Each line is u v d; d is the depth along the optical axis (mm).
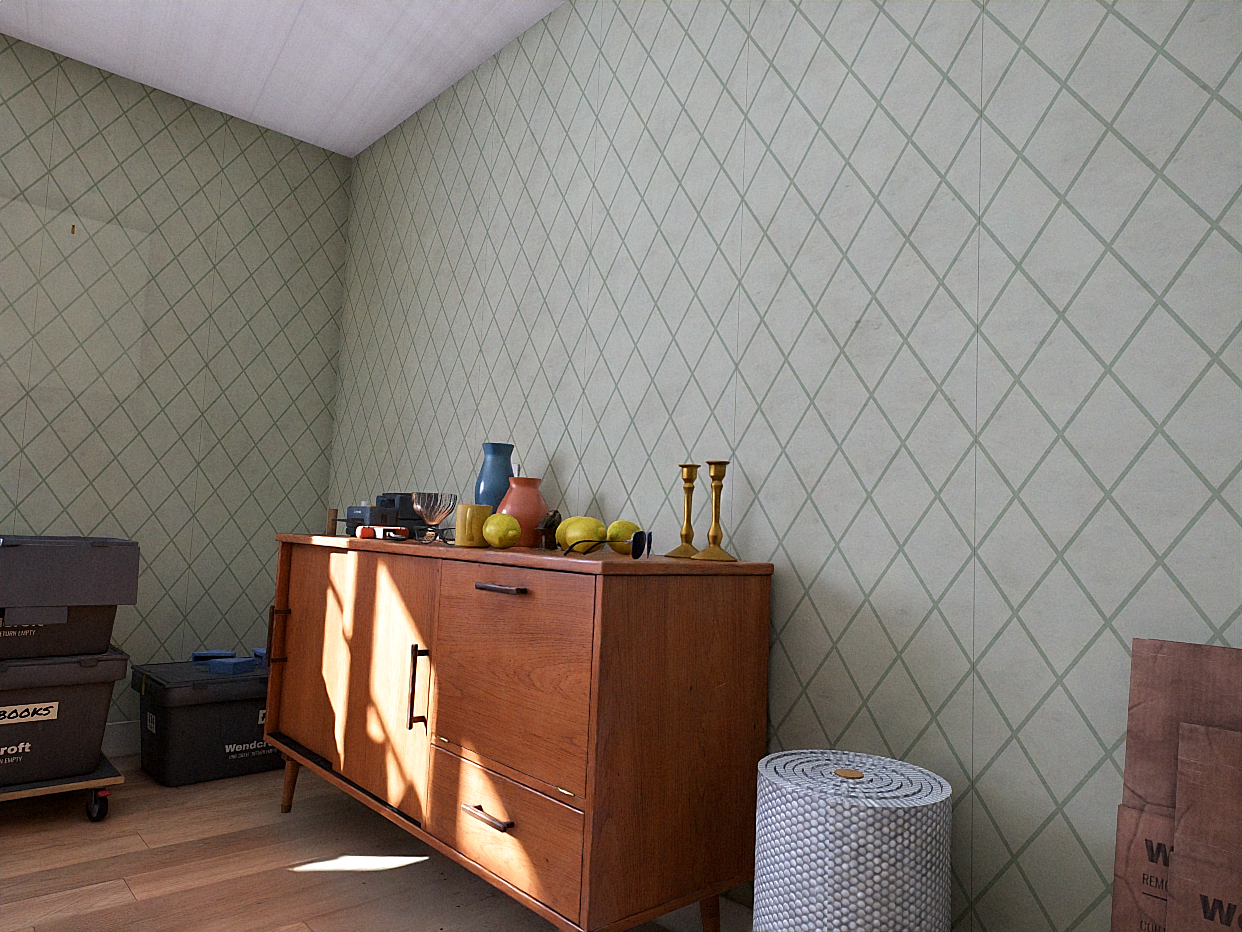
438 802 1667
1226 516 1116
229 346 3147
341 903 1841
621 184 2136
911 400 1473
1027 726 1281
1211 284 1151
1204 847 1025
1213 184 1160
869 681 1488
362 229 3355
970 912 1323
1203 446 1142
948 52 1478
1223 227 1147
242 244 3189
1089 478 1245
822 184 1659
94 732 2287
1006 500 1334
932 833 1134
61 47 2772
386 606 1929
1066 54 1325
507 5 2430
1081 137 1296
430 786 1696
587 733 1344
